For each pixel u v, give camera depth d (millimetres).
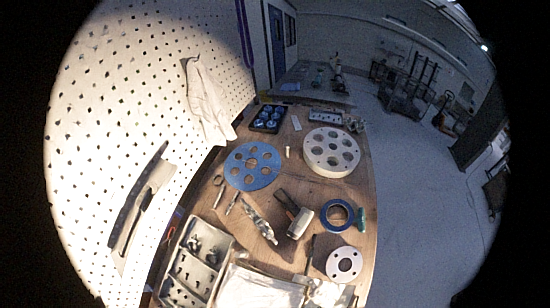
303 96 879
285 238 350
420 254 544
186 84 319
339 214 380
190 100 325
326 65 1592
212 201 444
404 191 1102
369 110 2271
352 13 2219
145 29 109
